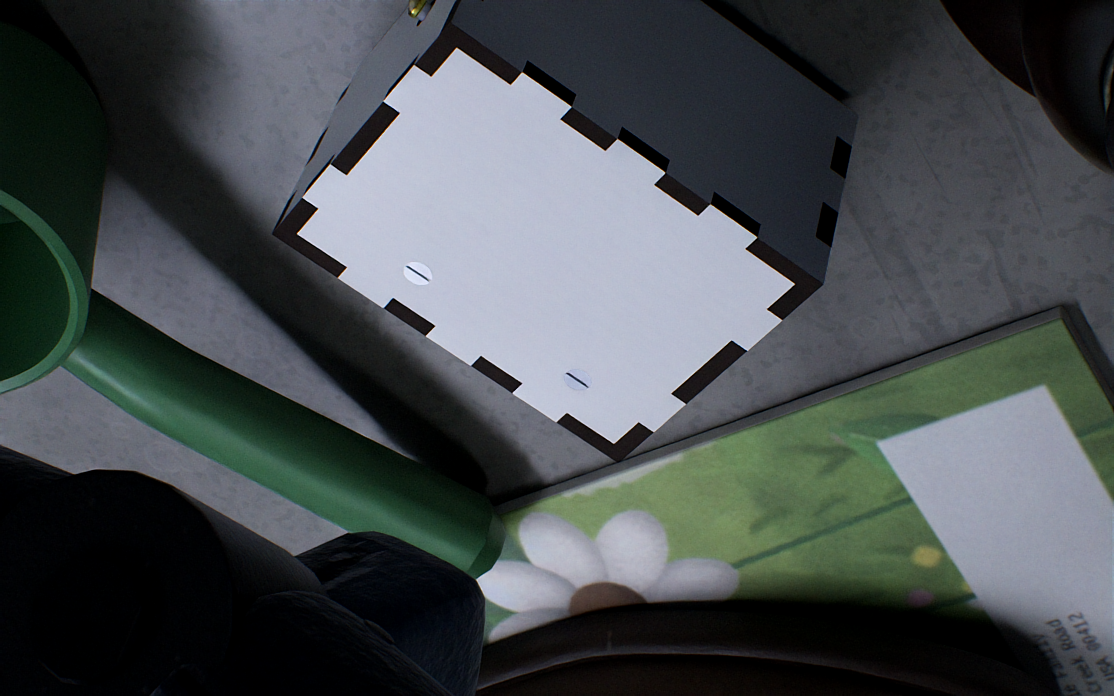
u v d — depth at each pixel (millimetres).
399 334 408
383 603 169
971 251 375
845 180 370
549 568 433
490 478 426
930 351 389
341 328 410
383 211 336
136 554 123
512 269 338
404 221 337
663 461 411
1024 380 384
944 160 364
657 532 422
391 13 366
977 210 369
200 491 443
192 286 410
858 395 393
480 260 339
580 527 425
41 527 125
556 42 322
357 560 174
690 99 333
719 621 424
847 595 423
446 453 424
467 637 174
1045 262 373
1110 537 403
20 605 124
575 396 353
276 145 387
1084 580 411
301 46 373
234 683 119
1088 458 393
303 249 345
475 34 312
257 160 389
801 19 353
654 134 323
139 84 383
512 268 338
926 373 387
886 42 353
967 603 419
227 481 440
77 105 372
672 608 434
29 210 348
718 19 350
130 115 388
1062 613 417
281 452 393
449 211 333
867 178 369
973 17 332
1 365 383
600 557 429
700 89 336
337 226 340
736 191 327
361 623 126
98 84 385
